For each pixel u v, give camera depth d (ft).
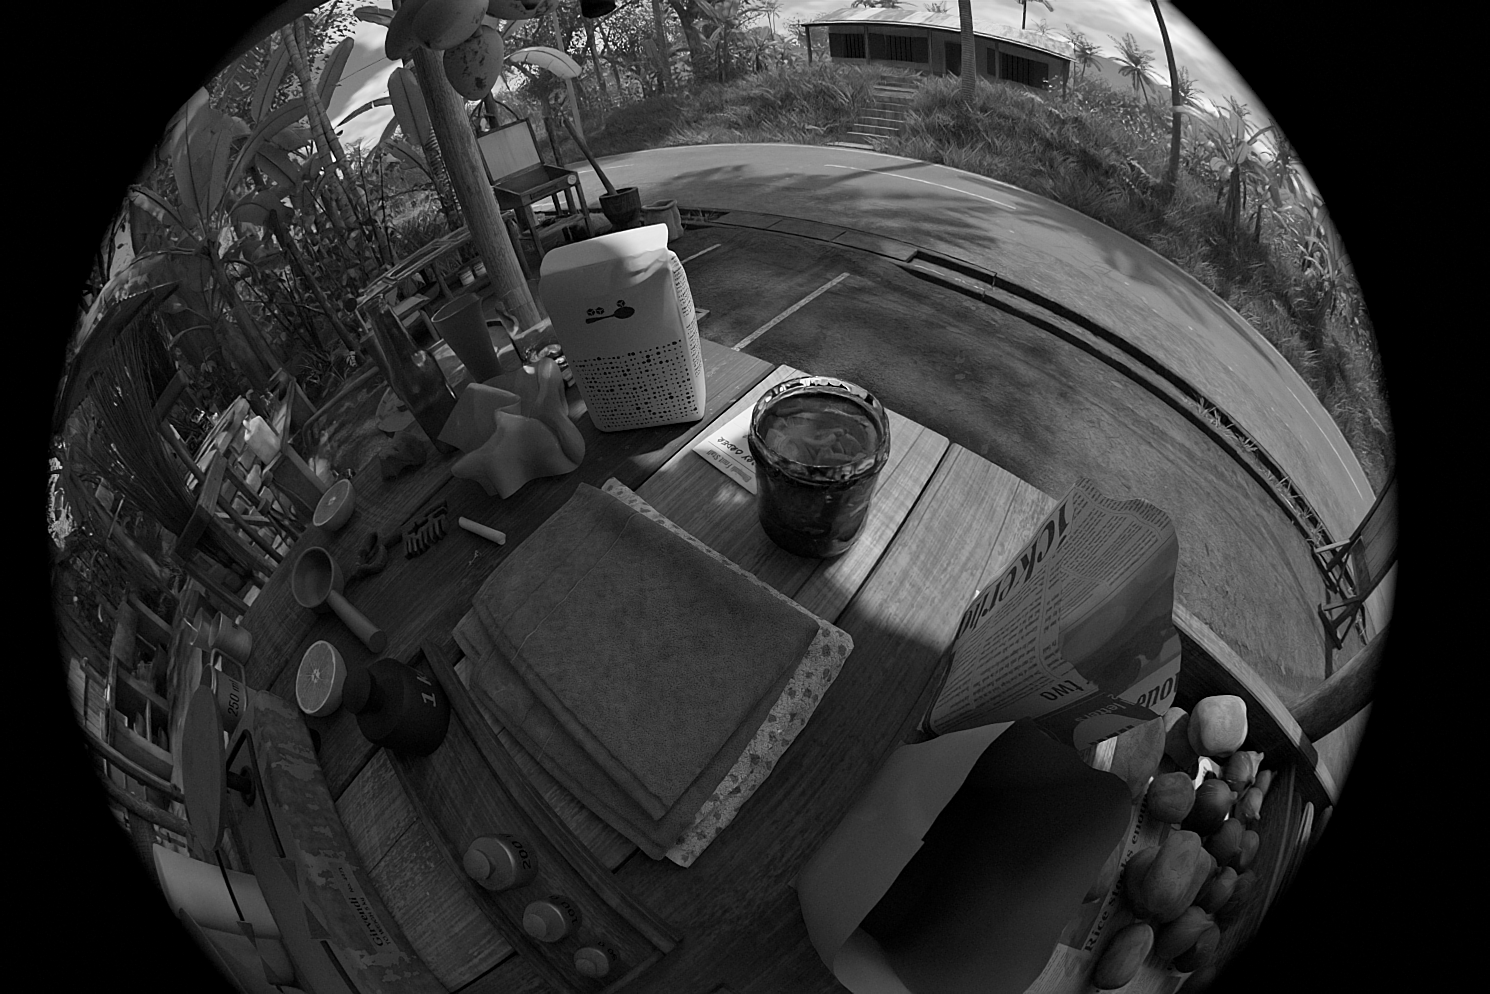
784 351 5.974
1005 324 6.108
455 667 0.886
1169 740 0.657
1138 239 11.598
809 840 0.615
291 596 1.084
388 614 0.996
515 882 0.500
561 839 0.589
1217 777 0.487
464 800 0.658
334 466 6.317
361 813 0.639
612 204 9.068
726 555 0.994
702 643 0.785
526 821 0.637
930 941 0.359
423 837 0.625
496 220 2.313
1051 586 0.405
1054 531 0.476
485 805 0.654
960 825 0.573
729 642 0.780
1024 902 0.271
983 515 0.960
